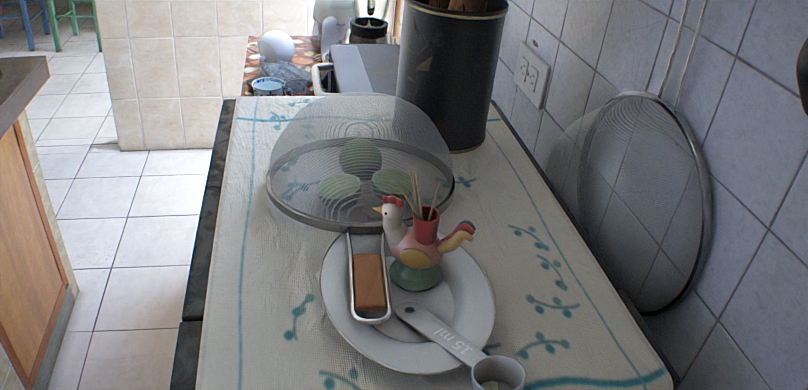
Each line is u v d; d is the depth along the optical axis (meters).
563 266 0.505
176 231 2.202
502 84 1.009
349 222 0.529
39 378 1.474
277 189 0.560
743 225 0.468
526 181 0.620
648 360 0.416
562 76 0.789
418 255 0.436
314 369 0.386
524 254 0.515
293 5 2.437
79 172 2.464
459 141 0.646
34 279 1.503
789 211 0.416
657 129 0.532
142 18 2.317
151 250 2.092
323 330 0.416
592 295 0.476
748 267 0.463
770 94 0.430
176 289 1.941
